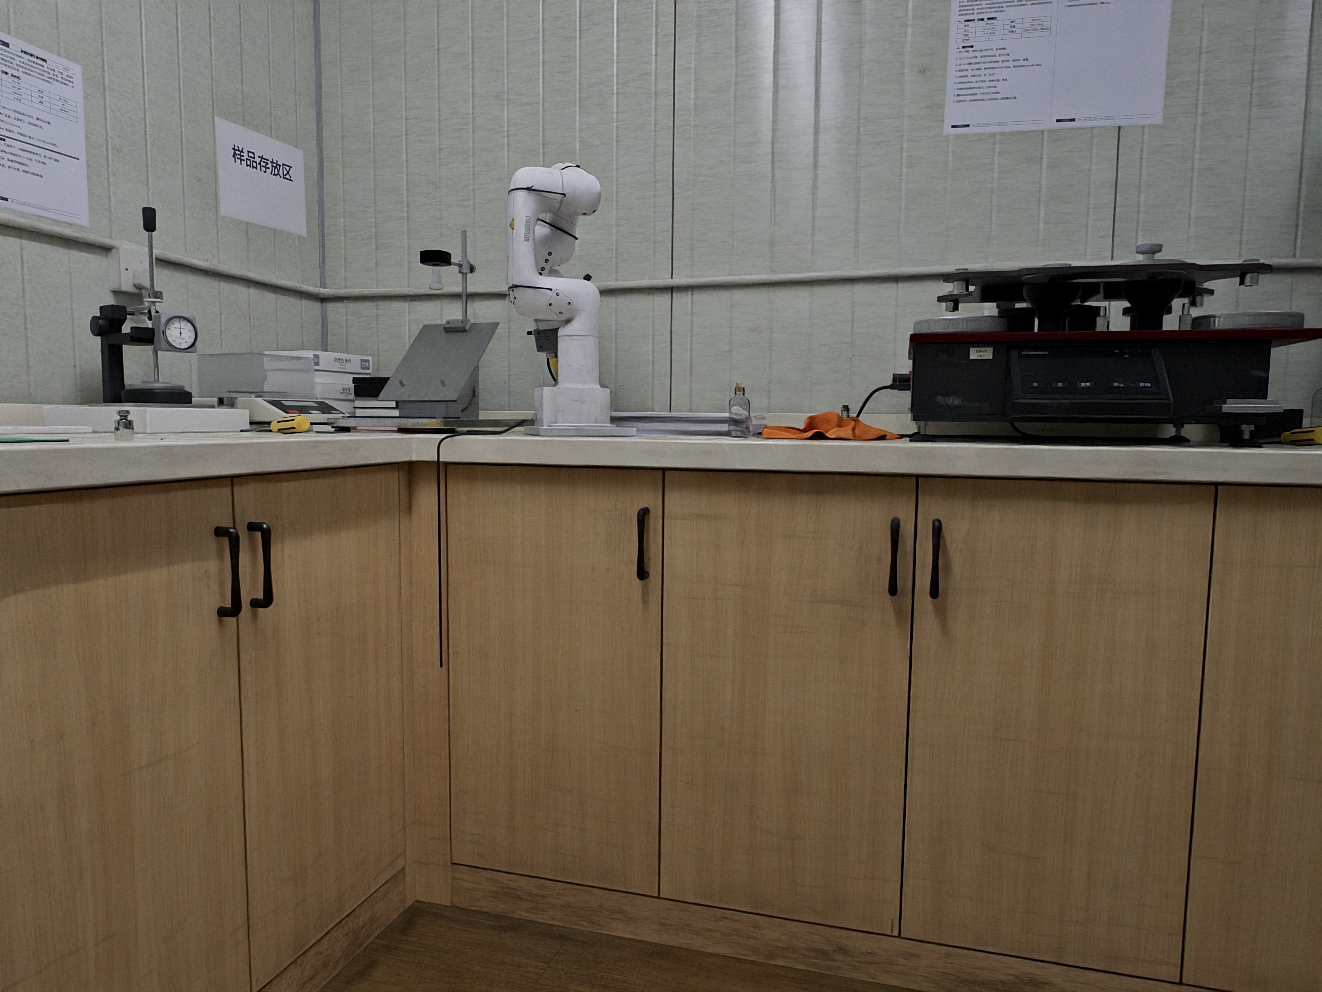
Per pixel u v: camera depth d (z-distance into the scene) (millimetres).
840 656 1468
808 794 1505
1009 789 1412
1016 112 1911
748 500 1488
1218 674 1314
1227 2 1787
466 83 2260
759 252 2092
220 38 2049
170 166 1929
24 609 955
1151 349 1406
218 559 1219
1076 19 1863
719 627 1522
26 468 924
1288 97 1773
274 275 2249
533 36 2199
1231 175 1812
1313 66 1757
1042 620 1375
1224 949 1345
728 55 2071
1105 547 1341
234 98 2098
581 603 1590
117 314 1667
